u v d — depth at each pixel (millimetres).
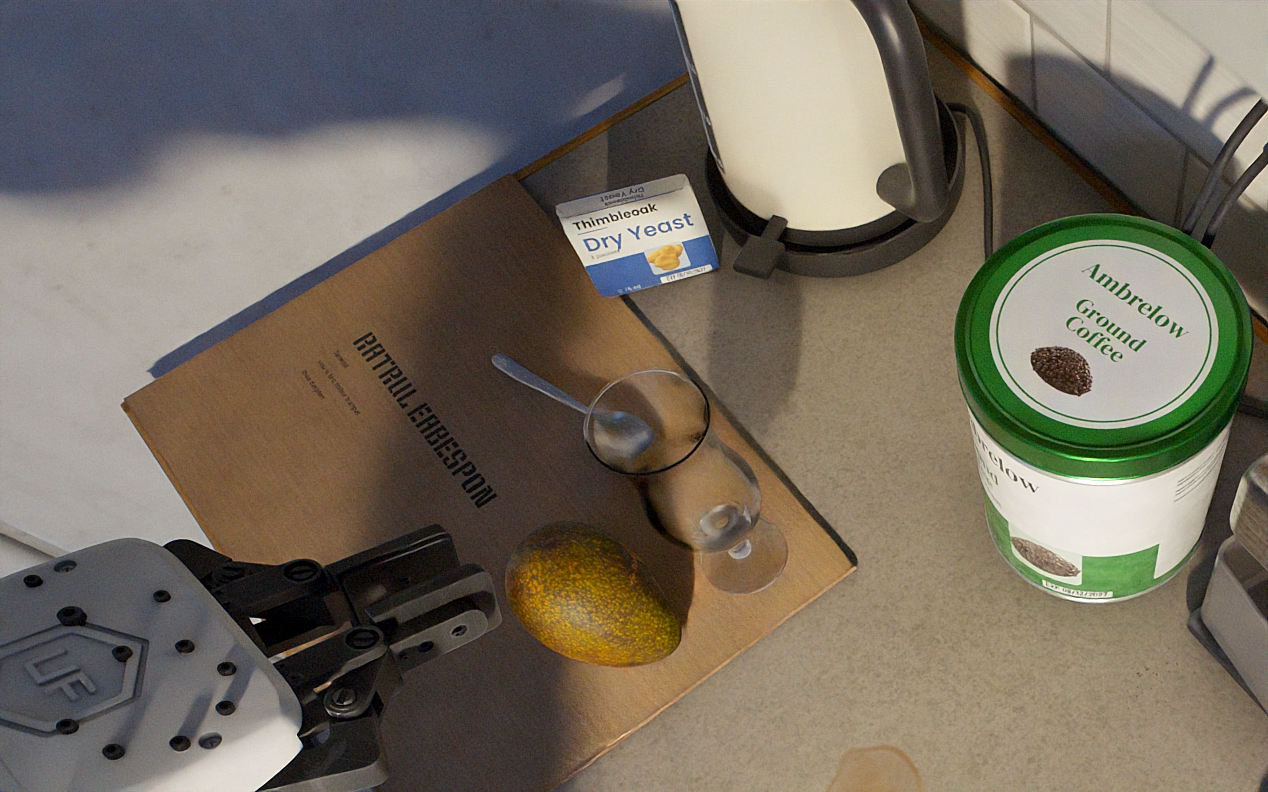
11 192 574
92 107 570
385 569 348
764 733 584
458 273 684
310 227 692
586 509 626
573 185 713
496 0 664
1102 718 585
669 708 589
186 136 609
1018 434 454
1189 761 576
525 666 593
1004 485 515
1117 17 589
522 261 687
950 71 744
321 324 672
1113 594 597
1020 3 657
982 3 688
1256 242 623
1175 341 469
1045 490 489
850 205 643
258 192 656
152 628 295
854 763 577
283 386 657
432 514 626
